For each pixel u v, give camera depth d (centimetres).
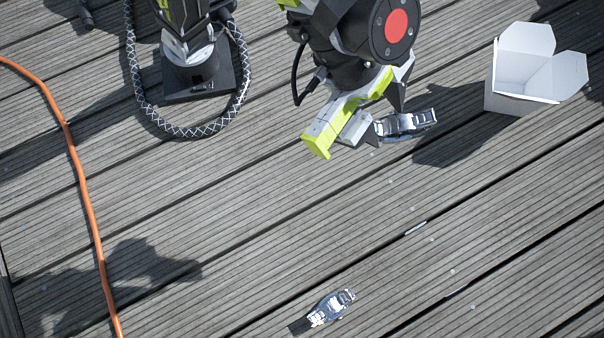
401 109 52.6
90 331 71.4
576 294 72.3
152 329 71.4
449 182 79.9
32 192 80.5
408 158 81.7
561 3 94.5
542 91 79.9
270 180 80.6
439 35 91.9
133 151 83.3
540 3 94.6
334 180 80.3
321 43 39.9
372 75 43.4
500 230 76.5
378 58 34.4
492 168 80.7
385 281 73.6
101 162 82.5
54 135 84.8
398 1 33.3
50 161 82.8
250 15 94.7
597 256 74.5
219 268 74.8
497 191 79.1
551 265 74.1
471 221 77.2
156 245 76.4
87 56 91.5
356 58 41.0
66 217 78.6
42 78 89.7
